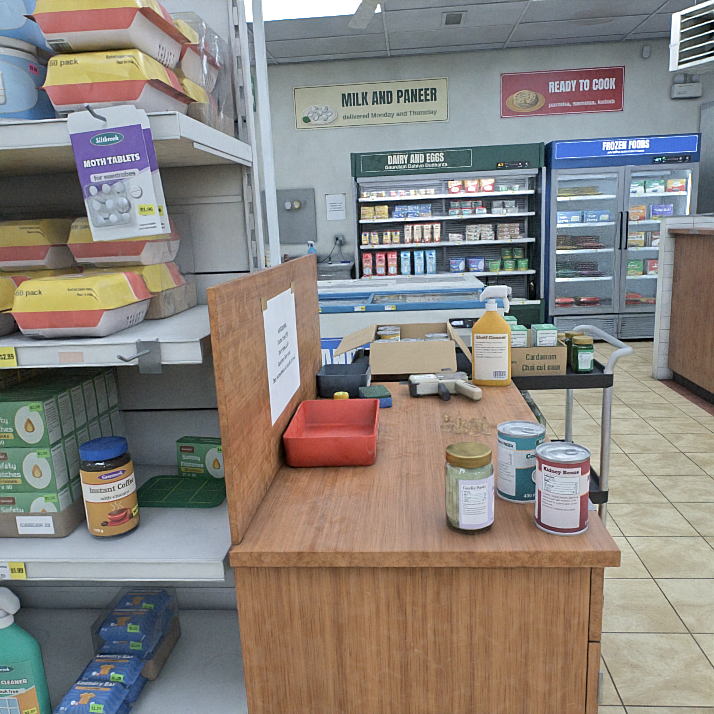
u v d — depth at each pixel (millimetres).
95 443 972
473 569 836
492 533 857
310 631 877
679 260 4521
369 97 6699
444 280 4417
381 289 4183
